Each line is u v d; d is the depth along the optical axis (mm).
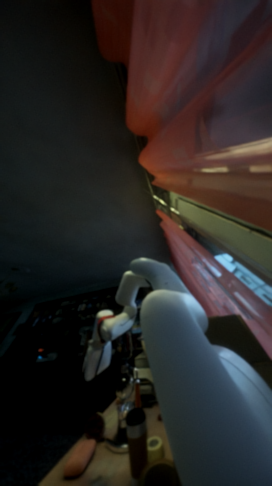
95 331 422
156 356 128
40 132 820
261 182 242
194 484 73
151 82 342
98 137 879
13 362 2237
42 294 3722
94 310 2831
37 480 916
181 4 181
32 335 2649
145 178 1170
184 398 96
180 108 385
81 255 2165
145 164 829
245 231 481
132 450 284
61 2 509
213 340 333
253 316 395
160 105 461
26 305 3769
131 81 408
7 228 1455
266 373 269
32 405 1572
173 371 110
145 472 243
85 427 409
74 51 601
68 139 867
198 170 413
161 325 144
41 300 3740
